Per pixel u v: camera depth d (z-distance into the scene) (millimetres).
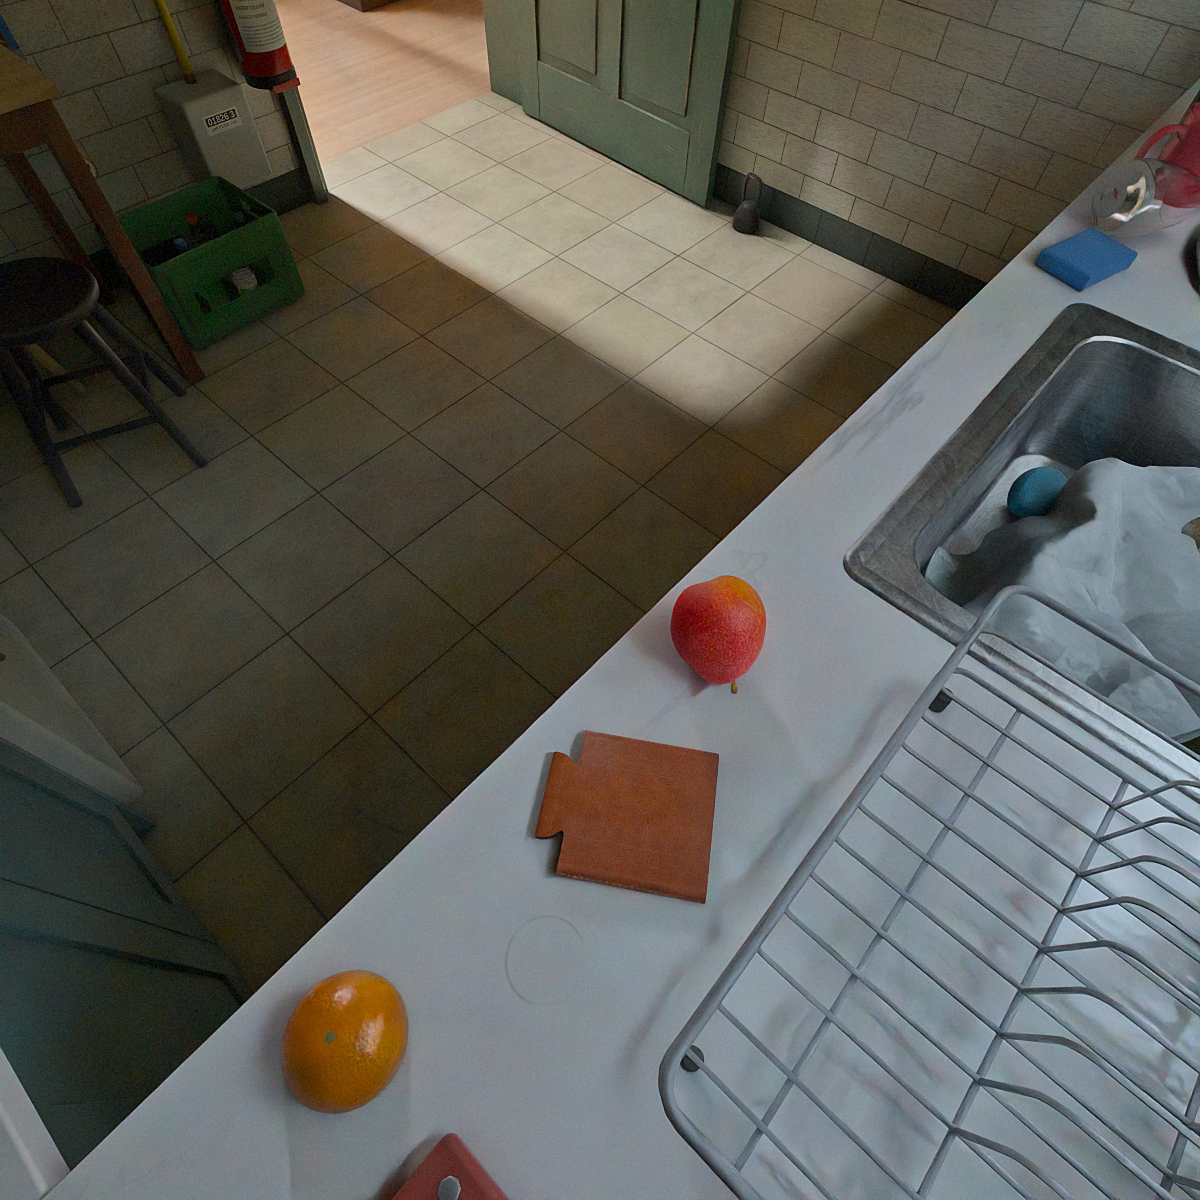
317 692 1531
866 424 721
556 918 461
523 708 1523
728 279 2398
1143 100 1725
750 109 2385
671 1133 402
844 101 2174
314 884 1319
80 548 1721
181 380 2054
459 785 1428
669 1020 432
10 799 900
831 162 2312
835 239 2465
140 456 1889
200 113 2045
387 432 1963
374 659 1578
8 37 1716
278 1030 424
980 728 542
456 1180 374
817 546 634
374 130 2893
